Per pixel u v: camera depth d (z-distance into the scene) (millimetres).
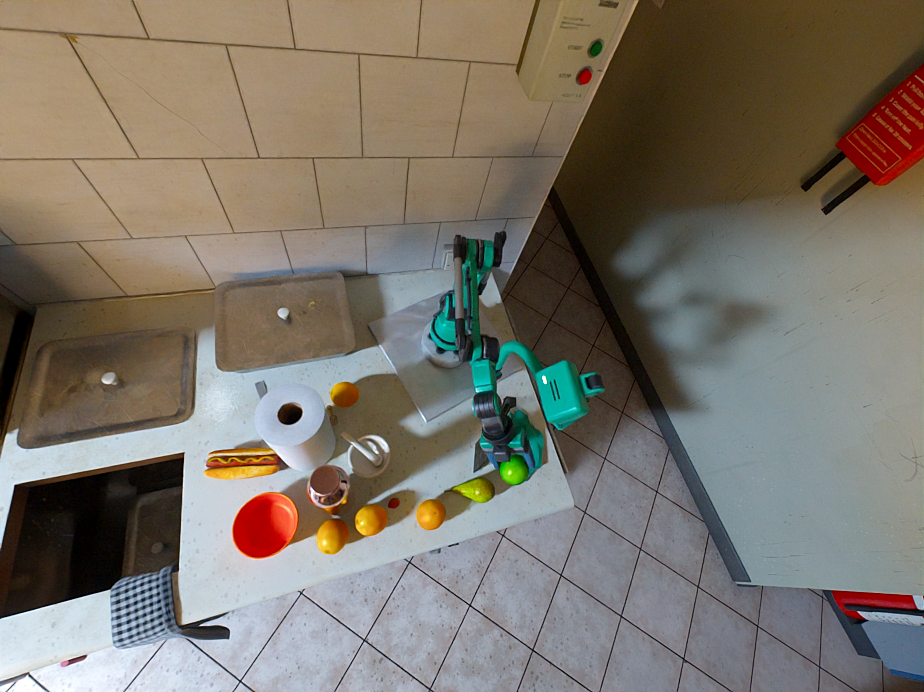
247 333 976
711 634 1749
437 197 1000
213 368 982
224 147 753
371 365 1066
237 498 858
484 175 977
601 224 2439
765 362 1598
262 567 809
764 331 1585
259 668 1412
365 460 938
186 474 862
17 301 944
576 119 904
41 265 875
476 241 745
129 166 739
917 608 1370
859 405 1320
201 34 597
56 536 946
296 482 895
